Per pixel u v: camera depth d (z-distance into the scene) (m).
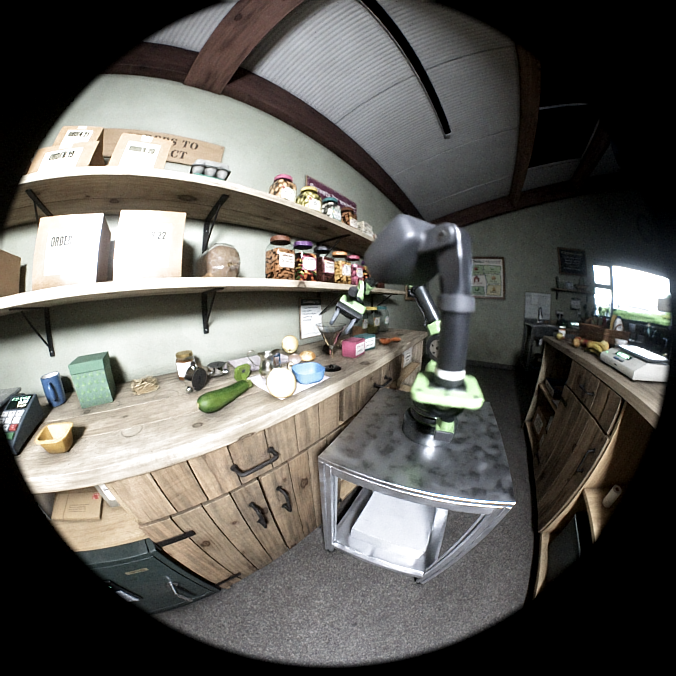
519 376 2.178
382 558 0.405
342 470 0.400
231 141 0.625
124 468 0.160
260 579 0.334
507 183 1.673
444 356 0.144
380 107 0.888
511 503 0.177
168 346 0.599
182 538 0.202
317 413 0.567
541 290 1.982
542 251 1.851
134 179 0.254
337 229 0.929
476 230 2.618
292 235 1.003
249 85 0.496
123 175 0.217
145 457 0.200
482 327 2.808
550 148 0.683
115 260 0.293
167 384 0.504
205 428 0.331
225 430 0.337
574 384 0.478
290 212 0.704
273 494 0.438
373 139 1.259
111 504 0.159
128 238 0.309
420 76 0.509
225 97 0.487
